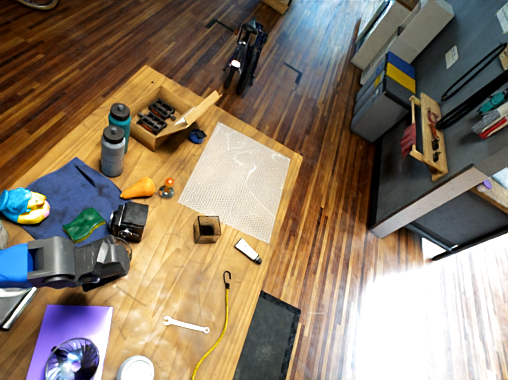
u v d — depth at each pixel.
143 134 1.192
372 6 4.746
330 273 2.371
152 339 0.914
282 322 2.016
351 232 2.677
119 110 1.017
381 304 2.418
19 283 0.491
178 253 1.077
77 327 0.847
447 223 2.560
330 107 3.531
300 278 2.242
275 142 1.563
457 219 2.495
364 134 3.432
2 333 0.786
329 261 2.425
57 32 2.477
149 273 1.005
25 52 2.261
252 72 2.934
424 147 2.253
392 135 3.301
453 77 2.755
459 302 2.781
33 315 0.829
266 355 1.869
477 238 2.580
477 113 2.218
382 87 3.099
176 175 1.232
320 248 2.454
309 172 2.843
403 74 3.304
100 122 1.213
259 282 1.145
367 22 4.471
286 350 1.933
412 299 2.573
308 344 2.015
